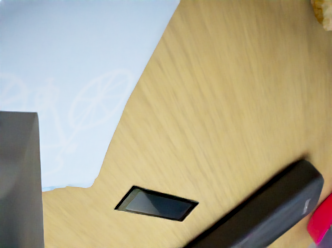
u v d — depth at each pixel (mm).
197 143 351
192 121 331
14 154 96
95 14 219
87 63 231
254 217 445
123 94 260
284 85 366
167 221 397
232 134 369
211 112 336
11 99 220
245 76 332
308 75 376
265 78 346
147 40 242
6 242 90
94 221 341
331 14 317
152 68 278
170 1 235
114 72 244
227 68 315
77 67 229
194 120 331
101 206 335
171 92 300
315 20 335
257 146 402
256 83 344
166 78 290
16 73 214
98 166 281
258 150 407
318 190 463
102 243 365
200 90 314
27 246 103
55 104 235
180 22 267
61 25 214
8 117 106
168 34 268
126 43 235
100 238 359
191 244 443
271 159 430
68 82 231
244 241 443
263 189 453
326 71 387
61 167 264
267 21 307
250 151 400
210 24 281
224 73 317
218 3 273
